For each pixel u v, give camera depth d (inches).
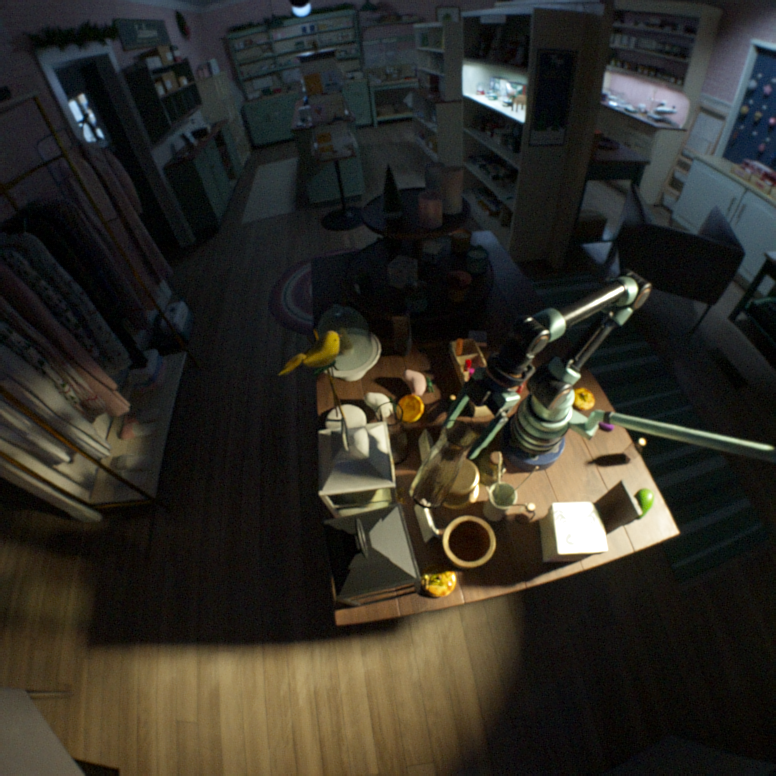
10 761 22.49
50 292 44.73
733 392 68.62
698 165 93.16
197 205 136.94
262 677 48.27
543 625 48.73
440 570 30.17
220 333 103.16
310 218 143.31
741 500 53.26
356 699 45.33
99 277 58.16
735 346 76.93
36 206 50.08
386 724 42.49
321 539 62.99
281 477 71.89
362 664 48.77
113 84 89.91
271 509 67.66
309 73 91.19
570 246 100.95
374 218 46.84
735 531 50.08
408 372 43.01
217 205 146.02
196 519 67.51
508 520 32.80
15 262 39.65
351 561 21.43
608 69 127.51
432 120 165.33
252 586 58.36
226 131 168.87
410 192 51.23
